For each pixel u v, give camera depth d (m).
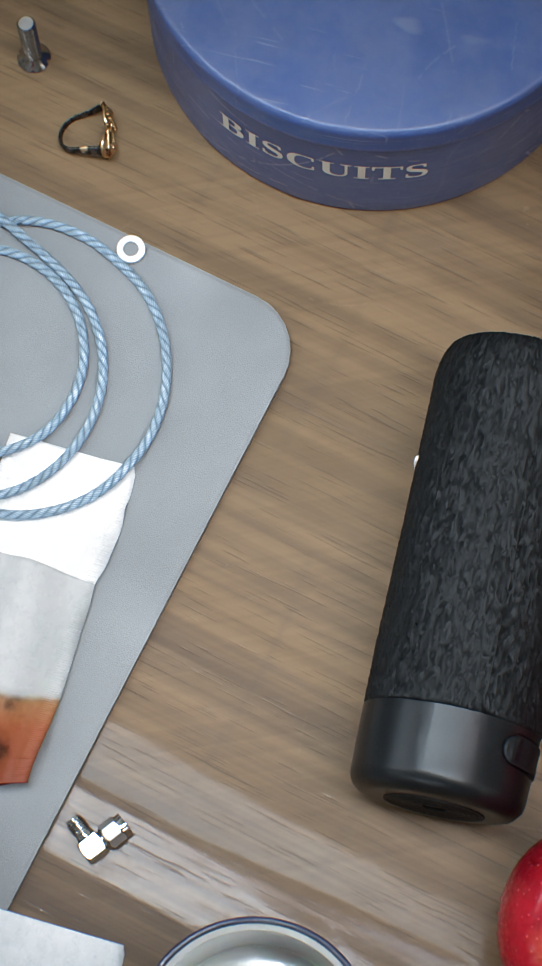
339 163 0.993
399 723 0.922
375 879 0.971
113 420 1.016
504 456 0.942
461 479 0.944
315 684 0.991
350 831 0.976
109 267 1.032
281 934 0.896
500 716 0.920
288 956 0.961
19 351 1.023
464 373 0.960
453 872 0.972
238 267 1.036
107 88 1.057
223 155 1.045
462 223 1.040
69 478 1.009
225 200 1.044
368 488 1.011
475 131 0.970
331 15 0.968
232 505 1.010
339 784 0.981
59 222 1.033
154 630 0.998
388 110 0.959
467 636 0.924
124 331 1.025
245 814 0.978
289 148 0.993
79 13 1.066
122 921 0.968
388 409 1.020
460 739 0.914
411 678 0.926
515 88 0.961
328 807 0.979
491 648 0.923
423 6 0.969
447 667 0.921
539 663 0.934
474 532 0.935
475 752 0.914
